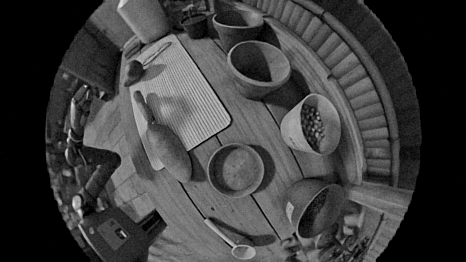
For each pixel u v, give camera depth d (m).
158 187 0.226
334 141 0.155
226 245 0.213
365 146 0.219
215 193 0.227
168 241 0.969
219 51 0.256
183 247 0.966
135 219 0.987
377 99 0.116
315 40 0.216
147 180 0.227
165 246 0.954
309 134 0.190
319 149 0.177
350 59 0.146
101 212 0.156
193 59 0.254
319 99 0.162
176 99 0.239
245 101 0.243
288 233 0.215
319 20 0.136
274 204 0.224
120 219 0.208
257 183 0.210
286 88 0.247
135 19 0.116
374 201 0.070
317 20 0.142
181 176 0.206
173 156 0.206
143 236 0.226
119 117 1.116
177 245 0.967
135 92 0.203
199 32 0.233
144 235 0.234
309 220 0.182
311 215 0.179
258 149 0.234
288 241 0.566
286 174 0.230
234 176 0.225
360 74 0.141
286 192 0.224
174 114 0.236
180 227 0.217
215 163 0.227
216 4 0.218
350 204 0.316
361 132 0.230
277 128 0.238
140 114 0.237
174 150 0.210
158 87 0.243
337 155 0.206
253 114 0.240
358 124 0.235
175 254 0.941
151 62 0.252
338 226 0.211
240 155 0.229
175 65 0.248
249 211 0.223
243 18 0.183
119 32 0.385
